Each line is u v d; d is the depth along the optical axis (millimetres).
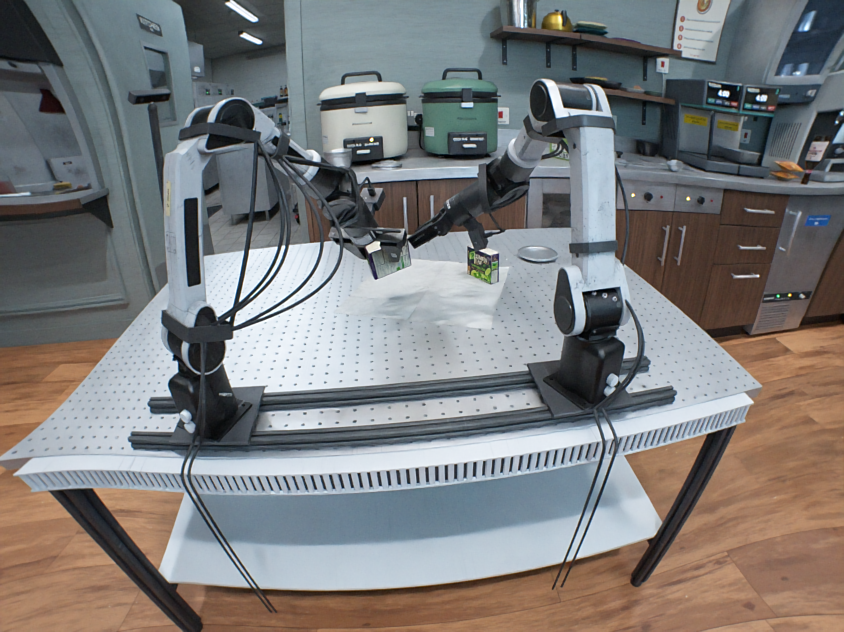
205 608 925
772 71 1674
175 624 880
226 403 555
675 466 1355
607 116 475
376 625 932
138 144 1916
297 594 1003
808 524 1059
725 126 1862
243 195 4257
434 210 1545
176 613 794
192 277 476
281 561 875
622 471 1093
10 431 1519
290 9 1605
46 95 1829
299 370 723
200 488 528
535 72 1896
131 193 1955
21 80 1683
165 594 762
